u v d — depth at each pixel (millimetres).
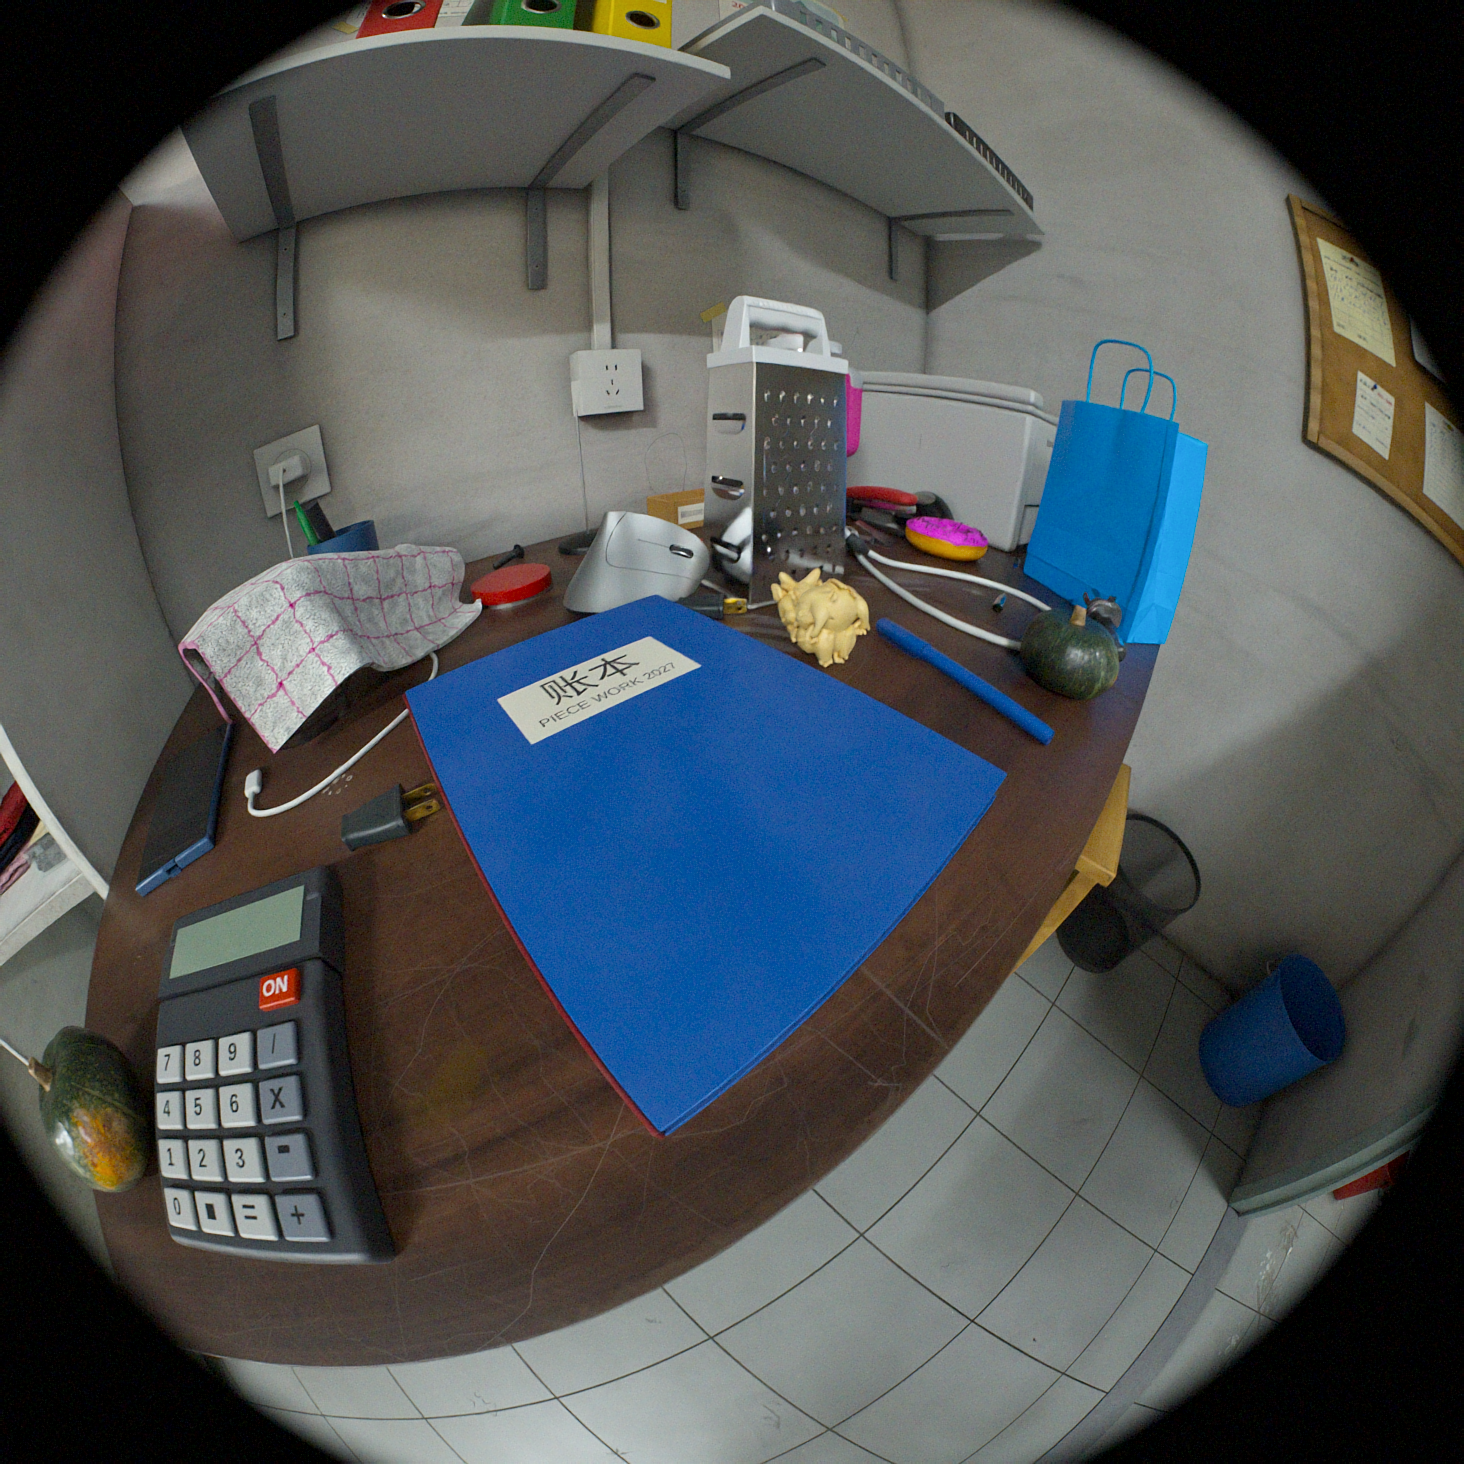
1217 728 584
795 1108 103
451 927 147
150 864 130
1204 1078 453
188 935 101
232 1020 83
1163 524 277
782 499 315
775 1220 478
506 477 498
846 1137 95
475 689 243
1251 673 488
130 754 188
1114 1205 336
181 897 130
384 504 420
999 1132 541
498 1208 74
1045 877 157
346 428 341
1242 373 262
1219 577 494
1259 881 523
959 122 182
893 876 147
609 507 607
